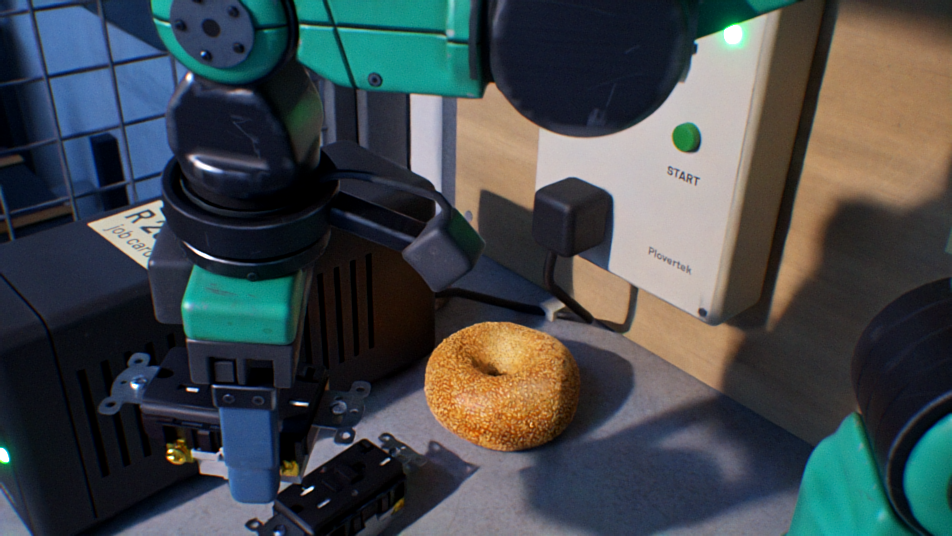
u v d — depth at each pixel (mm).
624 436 589
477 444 574
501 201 745
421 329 625
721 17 250
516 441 560
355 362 593
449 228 298
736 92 484
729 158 501
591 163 582
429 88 253
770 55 466
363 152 615
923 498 272
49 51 1735
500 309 715
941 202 471
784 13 457
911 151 474
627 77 231
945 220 472
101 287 462
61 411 457
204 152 278
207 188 281
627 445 582
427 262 300
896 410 275
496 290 738
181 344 492
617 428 596
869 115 485
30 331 432
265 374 316
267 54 251
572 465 565
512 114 700
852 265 521
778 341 578
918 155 472
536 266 737
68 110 1764
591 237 578
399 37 245
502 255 767
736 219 514
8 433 447
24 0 1751
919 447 267
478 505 534
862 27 473
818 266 538
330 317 561
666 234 554
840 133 501
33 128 2000
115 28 1438
